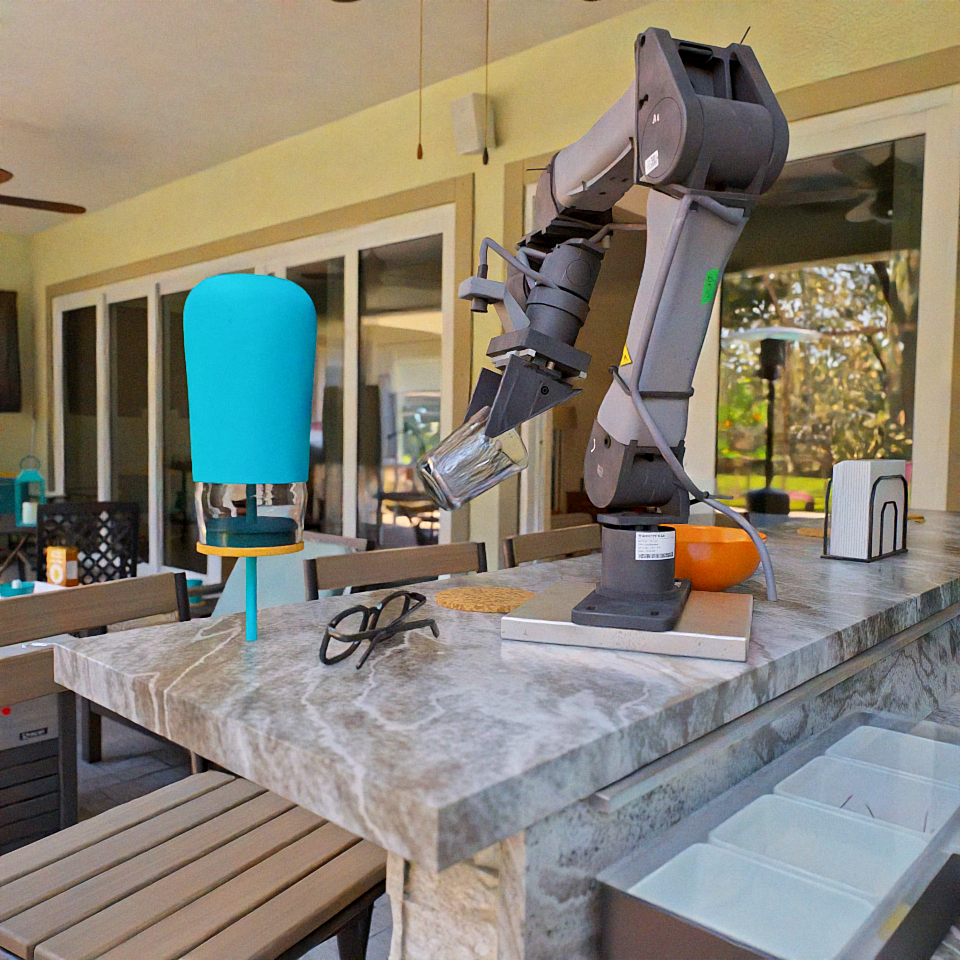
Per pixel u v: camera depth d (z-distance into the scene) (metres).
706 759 0.566
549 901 0.443
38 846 0.988
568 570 1.019
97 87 4.690
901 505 1.224
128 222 6.981
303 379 0.629
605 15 3.808
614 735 0.468
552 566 1.048
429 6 3.751
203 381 0.607
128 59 4.329
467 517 4.504
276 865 0.954
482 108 4.171
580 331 10.635
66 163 6.047
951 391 2.945
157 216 6.656
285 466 0.621
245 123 5.215
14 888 0.897
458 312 4.500
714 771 0.576
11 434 8.324
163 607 1.195
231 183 5.943
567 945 0.457
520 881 0.429
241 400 0.602
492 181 4.339
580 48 3.954
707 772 0.568
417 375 12.669
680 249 0.623
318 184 5.291
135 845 0.995
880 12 3.076
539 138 4.130
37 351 8.326
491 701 0.515
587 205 0.804
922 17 2.984
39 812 2.375
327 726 0.467
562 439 10.855
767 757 0.640
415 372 12.694
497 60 4.286
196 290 0.611
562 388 0.816
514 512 4.285
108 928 0.828
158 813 1.085
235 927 0.833
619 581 0.701
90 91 4.747
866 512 1.122
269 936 0.819
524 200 4.198
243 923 0.840
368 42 4.107
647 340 0.640
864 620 0.766
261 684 0.542
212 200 6.115
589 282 0.834
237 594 3.431
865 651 0.772
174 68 4.431
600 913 0.480
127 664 0.584
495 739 0.451
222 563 7.942
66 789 2.411
